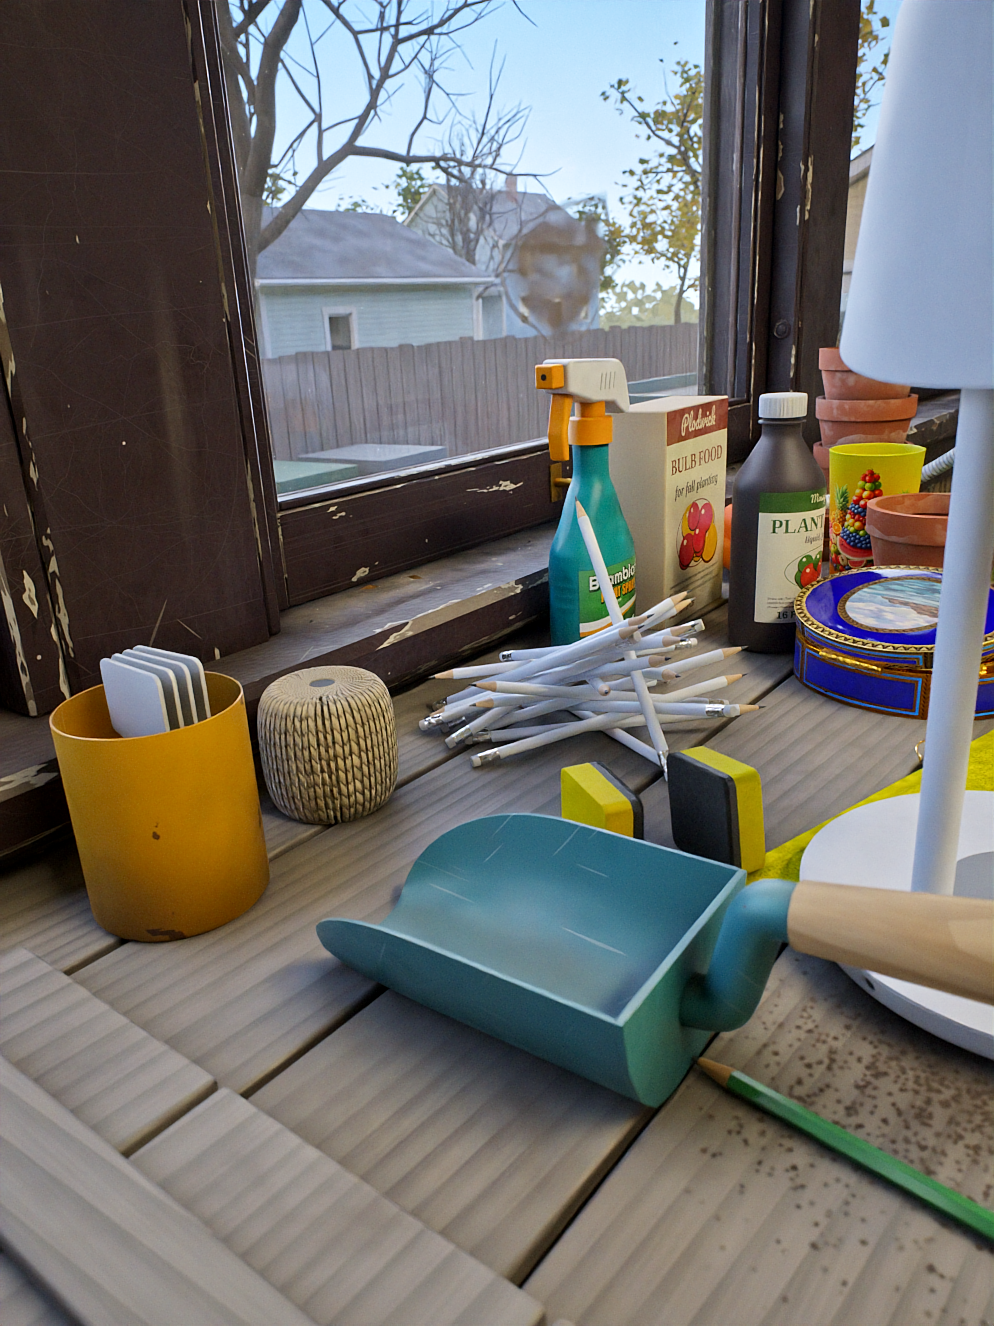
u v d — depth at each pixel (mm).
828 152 1216
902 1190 292
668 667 612
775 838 490
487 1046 361
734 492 730
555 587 737
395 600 723
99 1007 363
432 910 434
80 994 371
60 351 502
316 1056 360
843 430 1081
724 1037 359
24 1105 303
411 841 507
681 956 320
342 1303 249
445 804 543
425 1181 306
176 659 438
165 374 552
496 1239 285
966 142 268
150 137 520
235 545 610
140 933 430
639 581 807
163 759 404
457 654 717
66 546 523
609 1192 299
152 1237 256
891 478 836
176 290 548
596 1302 266
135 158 516
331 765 508
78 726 452
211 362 574
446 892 436
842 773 553
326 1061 358
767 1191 296
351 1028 374
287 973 408
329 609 709
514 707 614
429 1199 299
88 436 522
